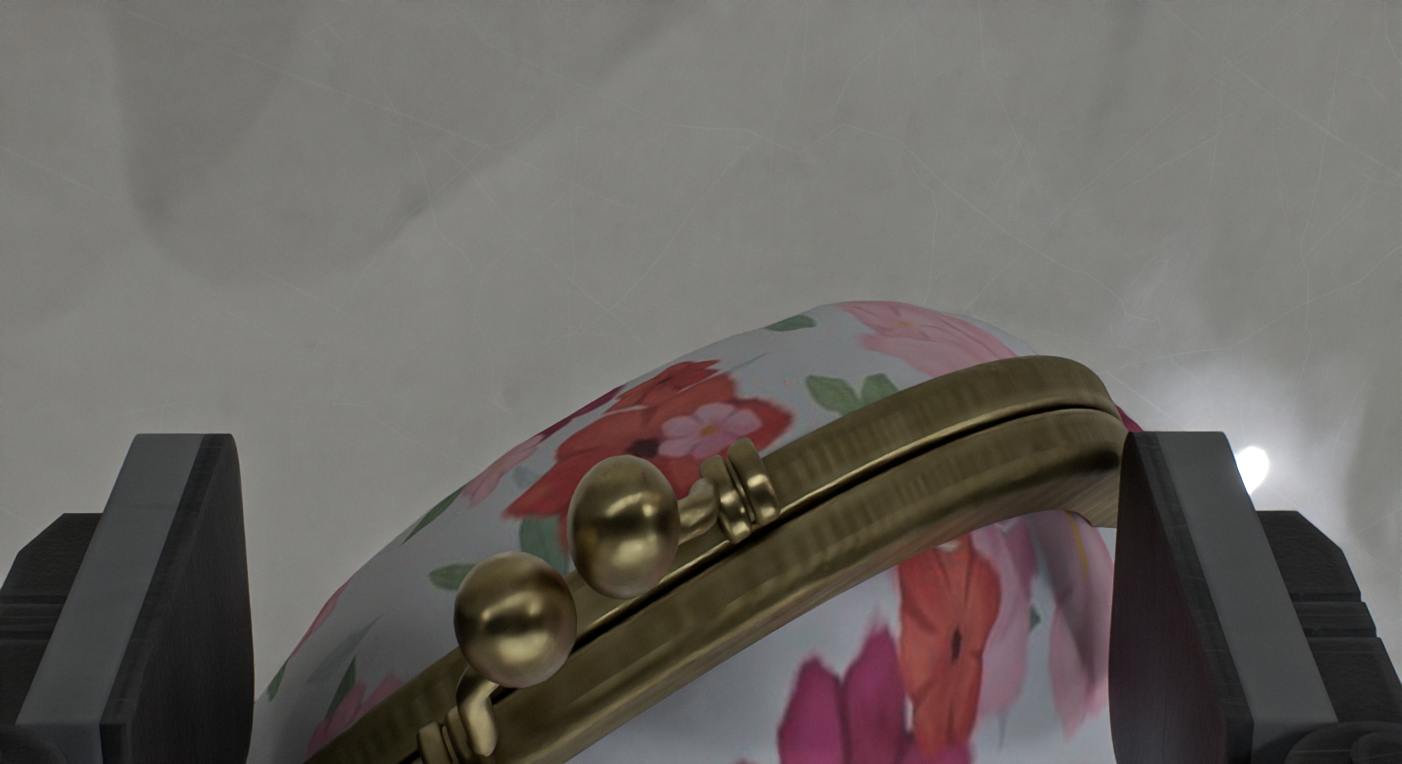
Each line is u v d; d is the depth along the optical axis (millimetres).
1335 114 361
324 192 284
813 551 160
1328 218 371
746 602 159
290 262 286
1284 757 144
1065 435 172
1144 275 357
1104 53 334
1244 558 159
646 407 187
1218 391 376
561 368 313
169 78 268
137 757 146
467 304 301
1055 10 326
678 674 160
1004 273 343
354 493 306
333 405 298
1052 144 336
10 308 272
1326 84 357
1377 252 380
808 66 310
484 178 294
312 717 180
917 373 183
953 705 174
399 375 301
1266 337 376
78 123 266
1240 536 161
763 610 159
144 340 282
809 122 314
